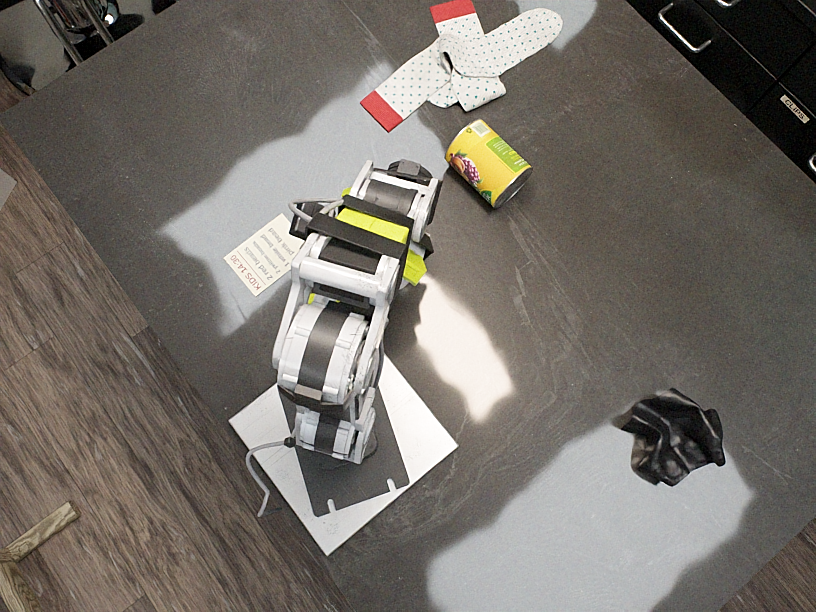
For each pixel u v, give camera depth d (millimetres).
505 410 878
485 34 1017
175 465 1685
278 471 843
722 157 970
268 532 1645
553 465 860
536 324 907
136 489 1670
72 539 1641
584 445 867
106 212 946
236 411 876
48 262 1820
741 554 834
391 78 997
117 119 983
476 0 1037
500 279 923
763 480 856
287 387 531
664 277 924
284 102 991
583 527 841
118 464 1686
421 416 861
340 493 828
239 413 861
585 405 880
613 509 847
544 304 914
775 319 910
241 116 985
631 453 864
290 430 847
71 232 1842
